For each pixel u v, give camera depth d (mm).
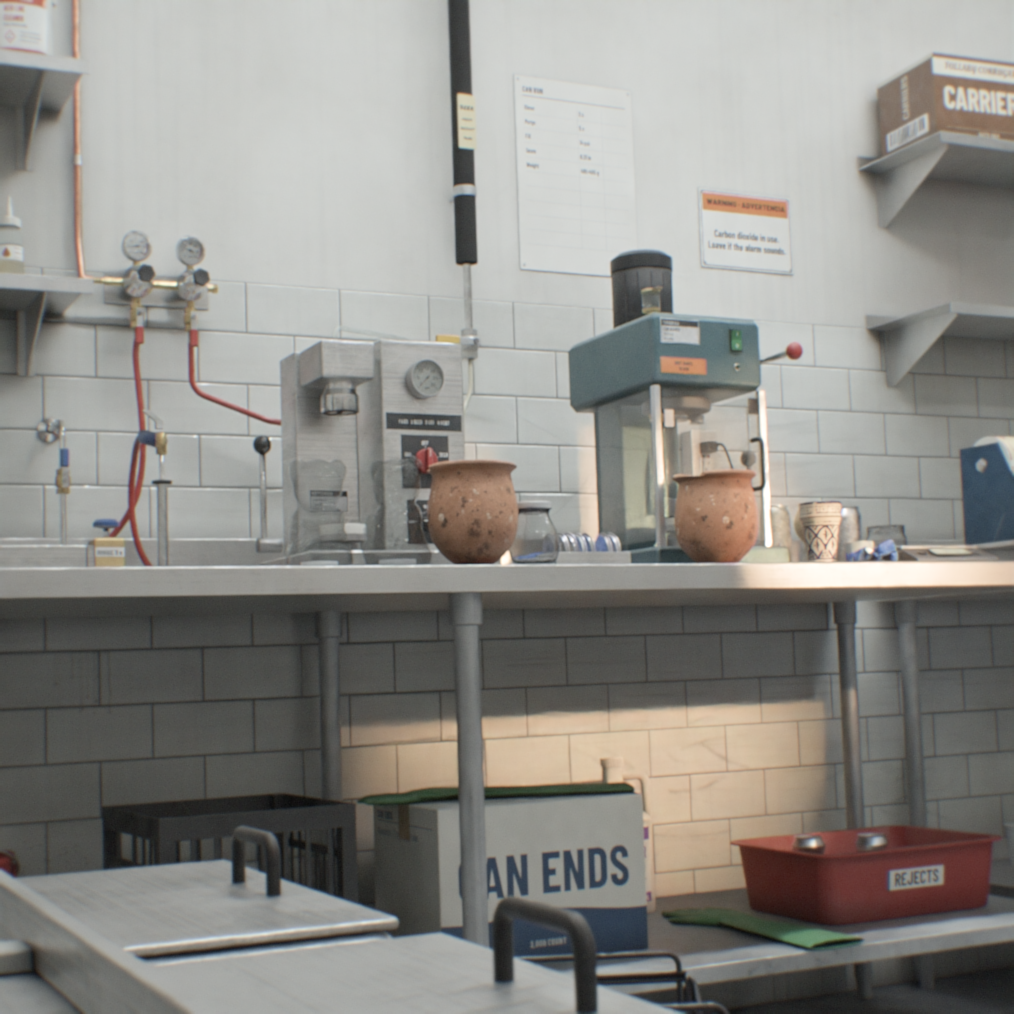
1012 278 4121
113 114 3135
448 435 2939
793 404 3783
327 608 3008
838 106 3924
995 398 4059
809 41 3903
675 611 3590
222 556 3098
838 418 3837
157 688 3071
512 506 2590
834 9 3946
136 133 3152
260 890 1088
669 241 3673
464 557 2577
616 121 3636
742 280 3752
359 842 3219
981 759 3933
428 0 3459
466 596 2540
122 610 2770
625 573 2641
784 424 3767
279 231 3263
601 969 2657
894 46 4019
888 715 3822
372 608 3088
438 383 2918
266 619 3177
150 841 2501
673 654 3578
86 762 3000
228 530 3160
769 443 3743
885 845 3183
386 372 2896
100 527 2556
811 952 2757
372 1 3401
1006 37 4188
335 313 3300
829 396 3832
